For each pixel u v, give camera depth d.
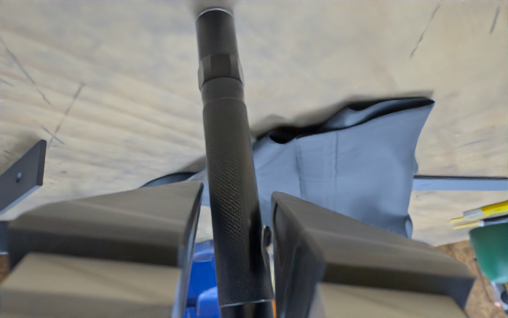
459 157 0.301
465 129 0.252
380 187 0.250
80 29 0.133
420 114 0.202
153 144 0.218
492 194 0.427
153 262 0.058
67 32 0.133
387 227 0.261
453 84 0.197
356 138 0.209
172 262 0.059
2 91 0.158
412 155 0.228
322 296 0.058
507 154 0.308
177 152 0.231
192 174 0.260
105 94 0.169
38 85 0.157
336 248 0.064
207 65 0.121
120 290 0.052
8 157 0.211
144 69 0.156
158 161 0.239
